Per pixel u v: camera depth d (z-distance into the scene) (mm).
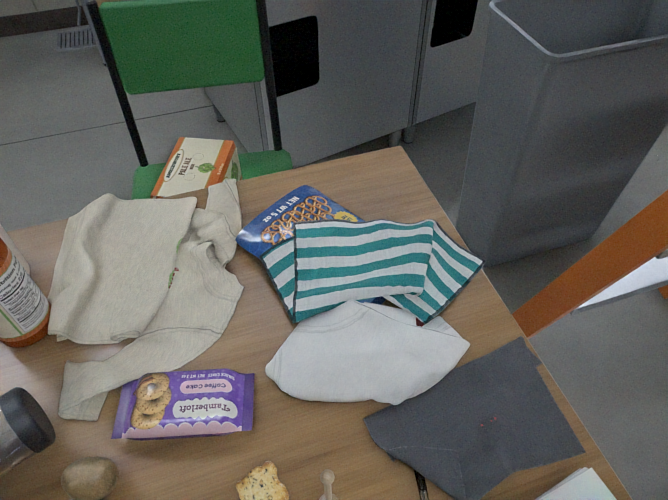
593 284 1091
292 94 1583
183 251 717
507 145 1314
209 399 556
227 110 1891
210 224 753
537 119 1195
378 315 636
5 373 622
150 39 1101
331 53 1555
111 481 516
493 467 528
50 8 2631
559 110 1193
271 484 534
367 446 565
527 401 594
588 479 508
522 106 1207
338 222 718
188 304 681
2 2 2545
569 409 592
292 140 1707
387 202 813
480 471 529
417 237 694
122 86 1166
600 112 1248
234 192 800
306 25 2113
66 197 1881
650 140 1410
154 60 1131
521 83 1186
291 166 1324
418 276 654
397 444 554
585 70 1121
